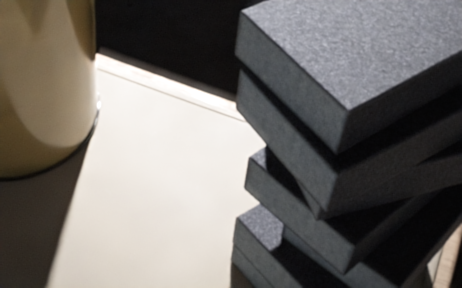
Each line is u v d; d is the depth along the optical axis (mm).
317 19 332
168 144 507
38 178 470
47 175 473
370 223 351
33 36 401
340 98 298
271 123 334
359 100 298
